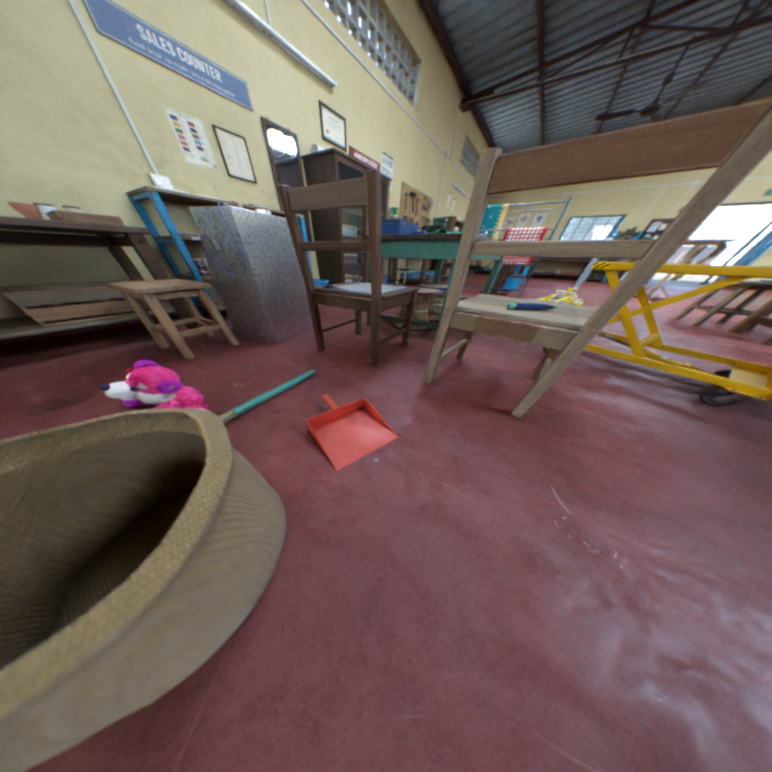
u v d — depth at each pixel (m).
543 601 0.356
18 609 0.283
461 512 0.477
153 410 0.305
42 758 0.170
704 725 0.264
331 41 1.775
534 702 0.275
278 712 0.264
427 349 1.311
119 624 0.142
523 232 2.454
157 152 1.326
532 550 0.418
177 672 0.231
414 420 0.740
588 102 3.806
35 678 0.119
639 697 0.280
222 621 0.270
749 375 0.929
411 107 2.727
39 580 0.308
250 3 1.360
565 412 0.803
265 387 0.895
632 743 0.253
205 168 1.519
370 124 2.379
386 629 0.325
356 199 0.628
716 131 0.298
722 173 0.310
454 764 0.240
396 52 2.316
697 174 4.634
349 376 0.995
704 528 0.462
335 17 1.728
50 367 0.991
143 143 1.266
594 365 1.175
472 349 1.332
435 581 0.374
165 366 1.030
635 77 3.303
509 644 0.315
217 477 0.234
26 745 0.151
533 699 0.276
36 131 1.022
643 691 0.284
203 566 0.219
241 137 1.587
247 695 0.273
